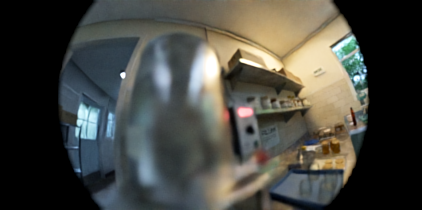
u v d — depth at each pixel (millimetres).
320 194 157
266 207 150
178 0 651
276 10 771
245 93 832
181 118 177
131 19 661
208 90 235
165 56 220
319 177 257
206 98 221
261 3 719
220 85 300
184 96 195
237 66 641
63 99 473
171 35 250
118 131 372
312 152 585
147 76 202
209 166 165
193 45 264
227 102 723
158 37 249
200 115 196
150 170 131
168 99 182
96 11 340
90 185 622
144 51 275
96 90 1414
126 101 447
